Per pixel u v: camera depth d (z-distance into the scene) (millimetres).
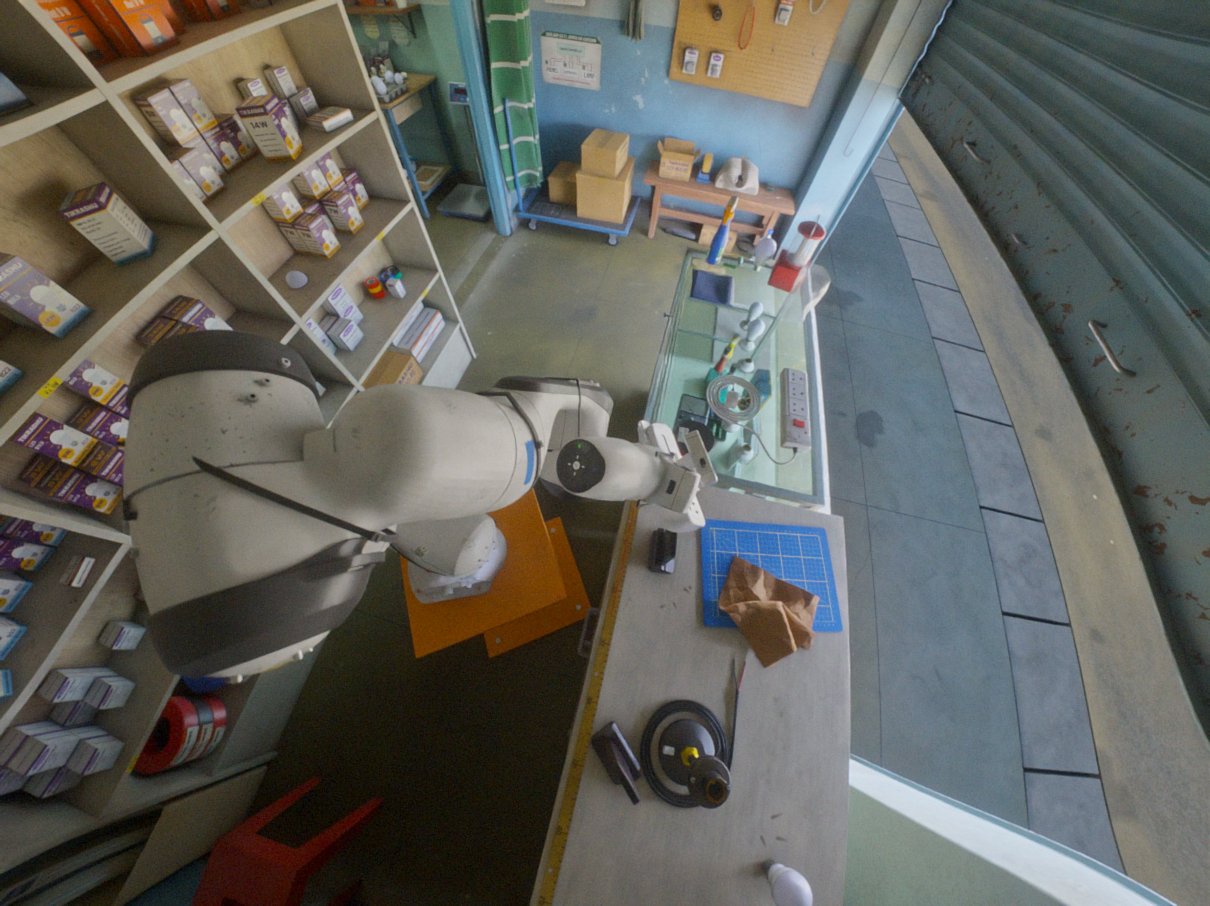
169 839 782
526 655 1393
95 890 694
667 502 524
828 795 562
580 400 482
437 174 2758
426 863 1048
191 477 166
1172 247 579
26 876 593
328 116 924
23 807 585
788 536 789
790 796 561
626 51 2038
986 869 470
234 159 814
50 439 554
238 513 172
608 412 554
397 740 1221
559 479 461
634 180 2713
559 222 2563
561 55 2122
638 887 493
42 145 516
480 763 1208
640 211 2918
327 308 1265
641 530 781
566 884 491
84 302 582
